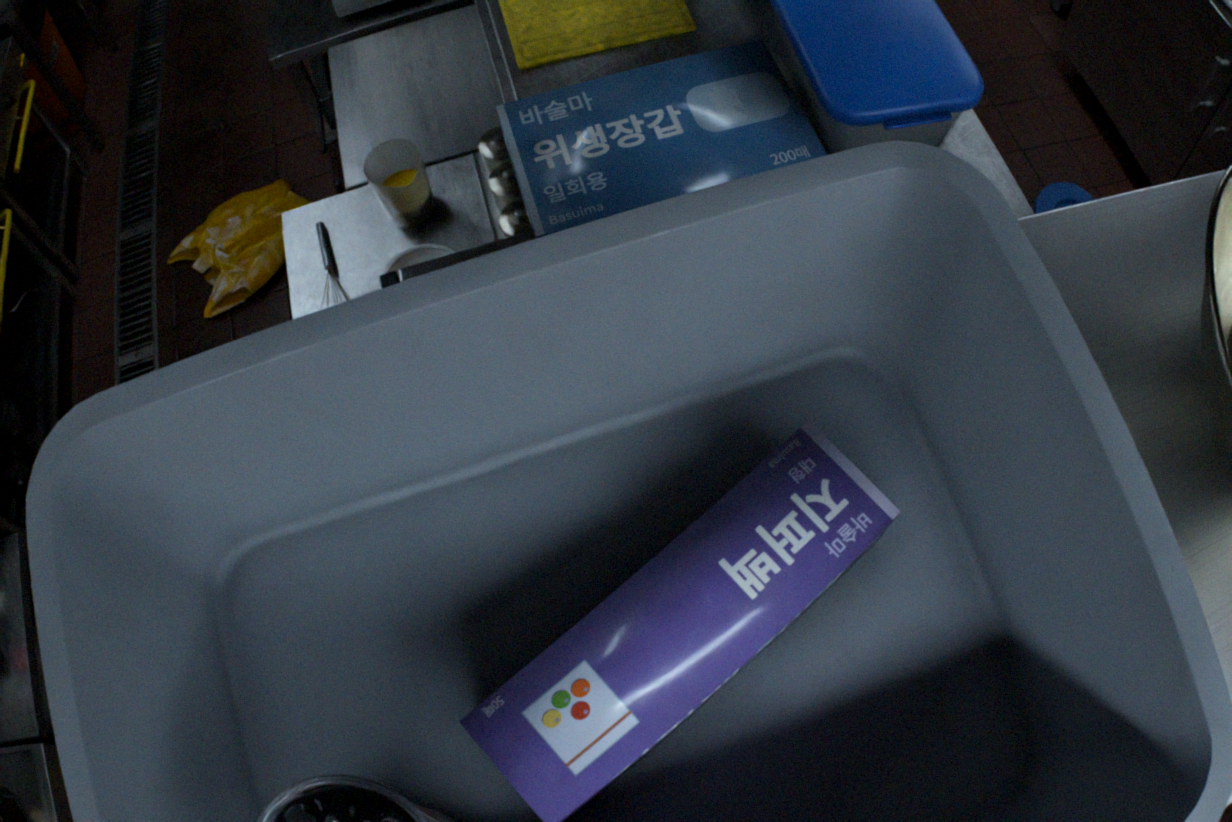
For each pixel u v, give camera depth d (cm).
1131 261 60.0
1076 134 284.0
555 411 53.8
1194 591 35.2
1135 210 61.7
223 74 316.5
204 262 273.2
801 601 45.4
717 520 47.3
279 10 208.7
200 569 52.4
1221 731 32.4
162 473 46.6
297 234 179.8
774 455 48.5
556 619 52.3
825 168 44.8
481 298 43.6
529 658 51.4
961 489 52.0
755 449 55.6
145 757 39.6
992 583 50.6
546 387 51.5
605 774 42.6
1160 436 54.7
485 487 55.6
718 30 83.2
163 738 41.9
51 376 249.6
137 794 37.5
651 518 54.3
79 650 38.1
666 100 74.2
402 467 53.7
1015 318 42.9
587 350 49.8
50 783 175.3
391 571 53.8
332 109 235.7
